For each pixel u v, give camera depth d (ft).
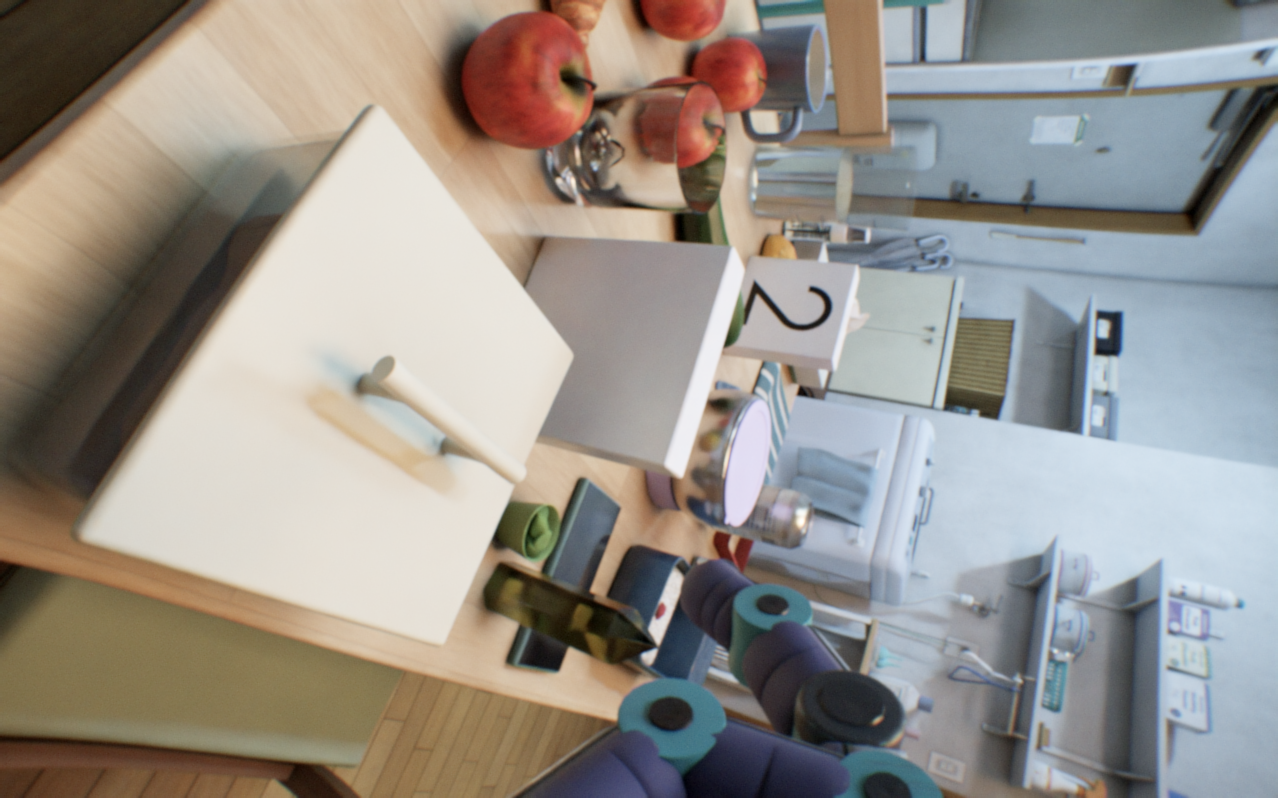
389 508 0.723
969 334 9.652
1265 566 6.724
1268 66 6.772
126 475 0.465
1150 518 7.346
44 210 0.573
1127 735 6.391
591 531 1.630
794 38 1.770
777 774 0.239
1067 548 7.524
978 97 8.486
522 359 0.898
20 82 2.083
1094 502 7.673
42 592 1.264
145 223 0.651
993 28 6.776
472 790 5.348
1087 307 9.298
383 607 0.737
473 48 0.966
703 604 0.424
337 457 0.647
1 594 1.295
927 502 8.468
